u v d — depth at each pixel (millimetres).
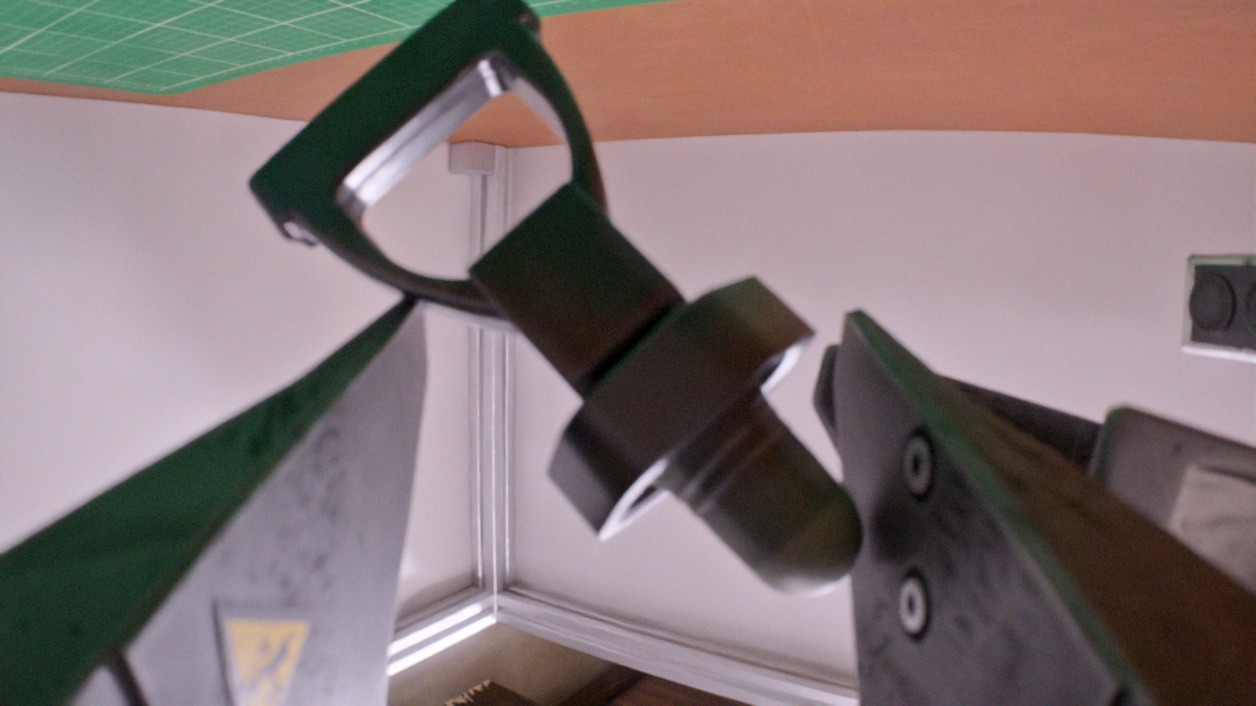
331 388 79
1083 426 161
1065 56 393
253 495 62
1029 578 55
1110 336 614
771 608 814
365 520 87
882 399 89
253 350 699
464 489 968
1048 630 52
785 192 766
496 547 966
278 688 64
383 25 402
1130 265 599
